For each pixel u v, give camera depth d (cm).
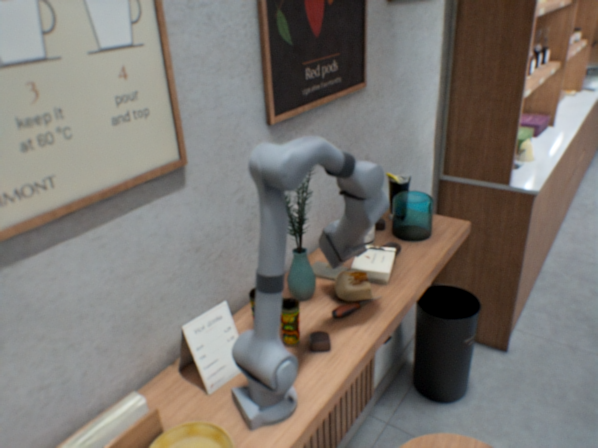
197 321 92.3
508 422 199.0
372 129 155.7
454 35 193.9
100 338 85.8
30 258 72.3
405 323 226.4
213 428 83.3
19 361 74.3
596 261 302.8
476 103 199.0
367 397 200.7
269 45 104.9
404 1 155.0
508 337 231.9
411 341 237.0
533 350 235.7
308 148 74.2
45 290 75.3
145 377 96.8
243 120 104.4
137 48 78.6
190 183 95.6
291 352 102.2
